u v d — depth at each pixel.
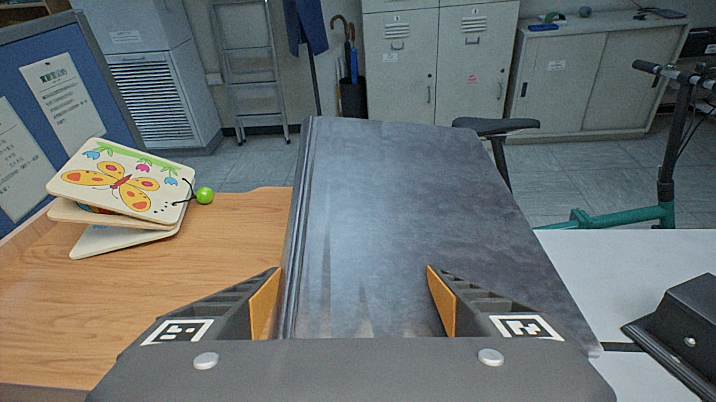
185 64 2.711
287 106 3.097
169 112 2.816
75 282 0.359
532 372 0.084
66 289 0.352
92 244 0.393
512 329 0.118
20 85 1.150
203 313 0.146
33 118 1.186
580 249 0.827
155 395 0.080
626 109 2.536
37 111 1.200
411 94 2.506
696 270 0.756
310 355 0.092
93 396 0.084
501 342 0.097
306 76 2.941
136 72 2.651
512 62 2.531
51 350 0.299
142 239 0.382
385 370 0.086
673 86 2.554
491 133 1.193
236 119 2.996
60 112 1.278
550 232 0.878
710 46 2.408
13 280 0.369
